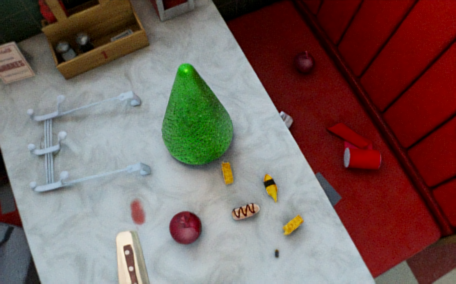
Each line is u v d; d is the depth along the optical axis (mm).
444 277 1560
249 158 957
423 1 936
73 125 989
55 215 908
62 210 912
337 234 892
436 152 1103
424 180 1201
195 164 907
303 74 1373
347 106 1329
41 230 895
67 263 869
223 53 1062
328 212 910
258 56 1399
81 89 1026
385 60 1159
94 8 963
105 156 960
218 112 810
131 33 1068
